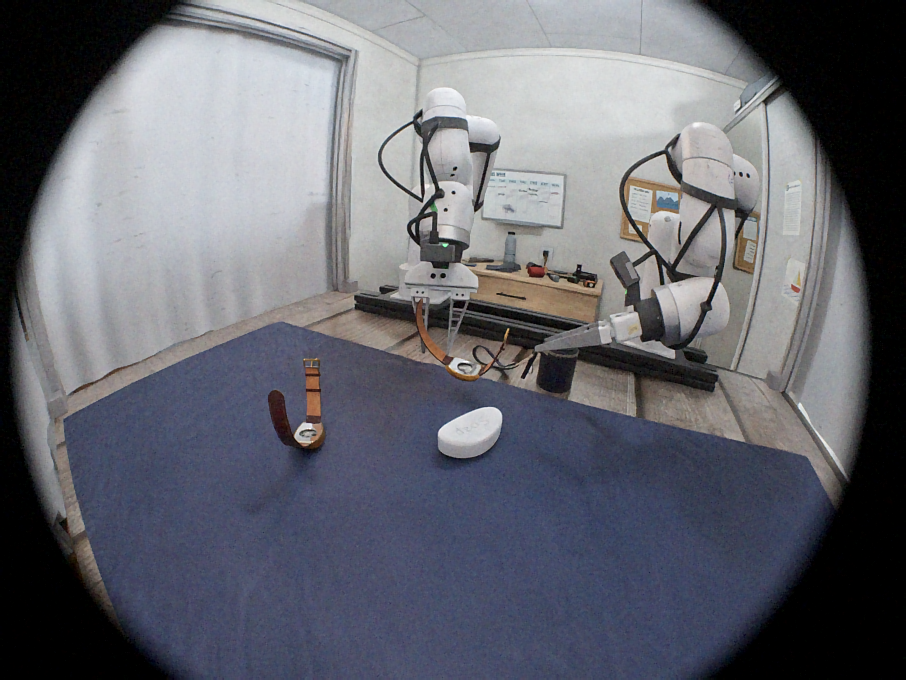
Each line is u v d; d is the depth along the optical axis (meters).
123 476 0.260
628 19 0.920
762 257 0.931
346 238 1.027
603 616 0.187
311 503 0.303
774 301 0.819
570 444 0.411
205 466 0.320
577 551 0.257
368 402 0.489
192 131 0.504
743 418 0.438
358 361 0.611
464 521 0.299
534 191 1.997
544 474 0.361
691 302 0.324
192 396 0.451
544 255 2.096
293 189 0.843
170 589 0.163
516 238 2.179
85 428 0.306
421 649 0.173
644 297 0.600
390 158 2.095
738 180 0.313
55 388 0.317
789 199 0.645
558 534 0.279
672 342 0.356
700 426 0.431
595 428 0.442
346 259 1.053
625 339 0.354
